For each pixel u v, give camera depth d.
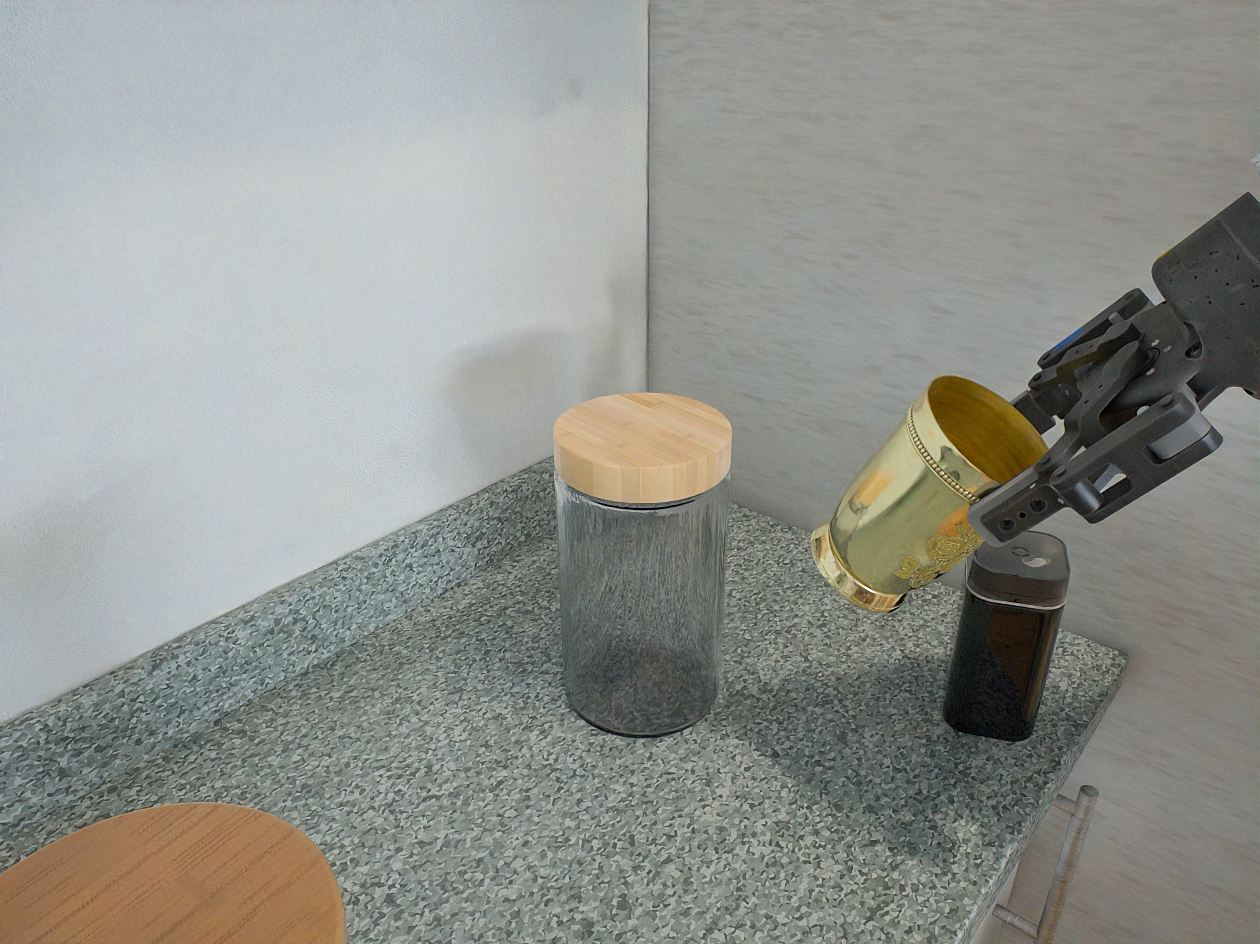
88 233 0.464
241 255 0.529
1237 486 0.567
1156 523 0.607
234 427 0.557
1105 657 0.643
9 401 0.459
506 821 0.520
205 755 0.563
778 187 0.698
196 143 0.492
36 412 0.470
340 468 0.625
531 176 0.677
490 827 0.516
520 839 0.509
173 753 0.564
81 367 0.481
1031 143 0.575
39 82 0.429
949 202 0.620
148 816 0.267
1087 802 0.627
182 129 0.484
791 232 0.704
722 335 0.780
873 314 0.685
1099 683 0.620
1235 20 0.488
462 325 0.669
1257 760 0.617
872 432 0.720
